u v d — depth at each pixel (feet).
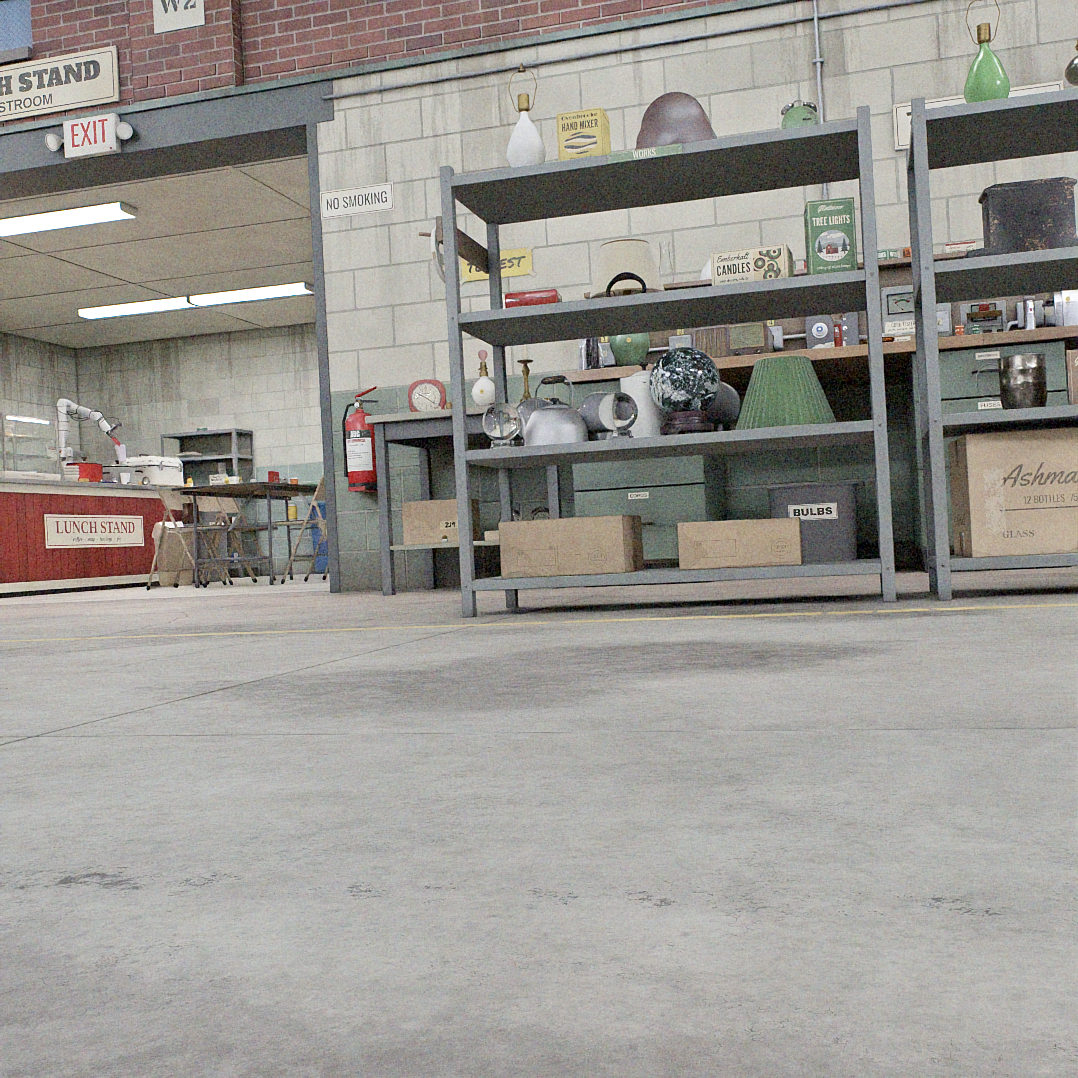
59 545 31.075
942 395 14.827
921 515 14.905
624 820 2.624
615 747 3.557
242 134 20.056
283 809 2.926
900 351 14.870
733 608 9.950
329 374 19.675
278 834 2.663
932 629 6.981
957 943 1.748
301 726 4.344
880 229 17.317
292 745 3.915
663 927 1.889
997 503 9.652
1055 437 9.559
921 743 3.361
